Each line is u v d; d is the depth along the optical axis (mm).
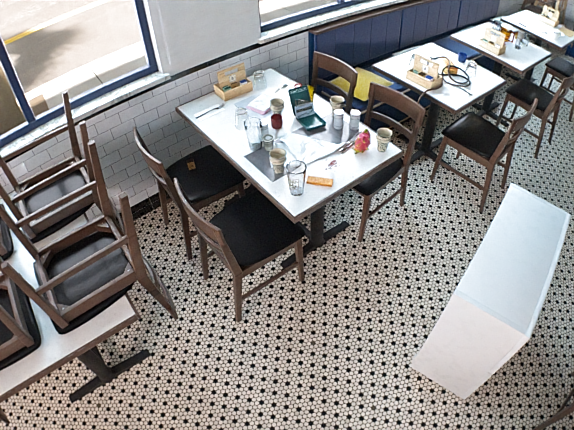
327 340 2133
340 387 1952
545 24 3402
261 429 1818
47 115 1966
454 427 1757
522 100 2899
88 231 1644
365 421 1823
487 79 2524
